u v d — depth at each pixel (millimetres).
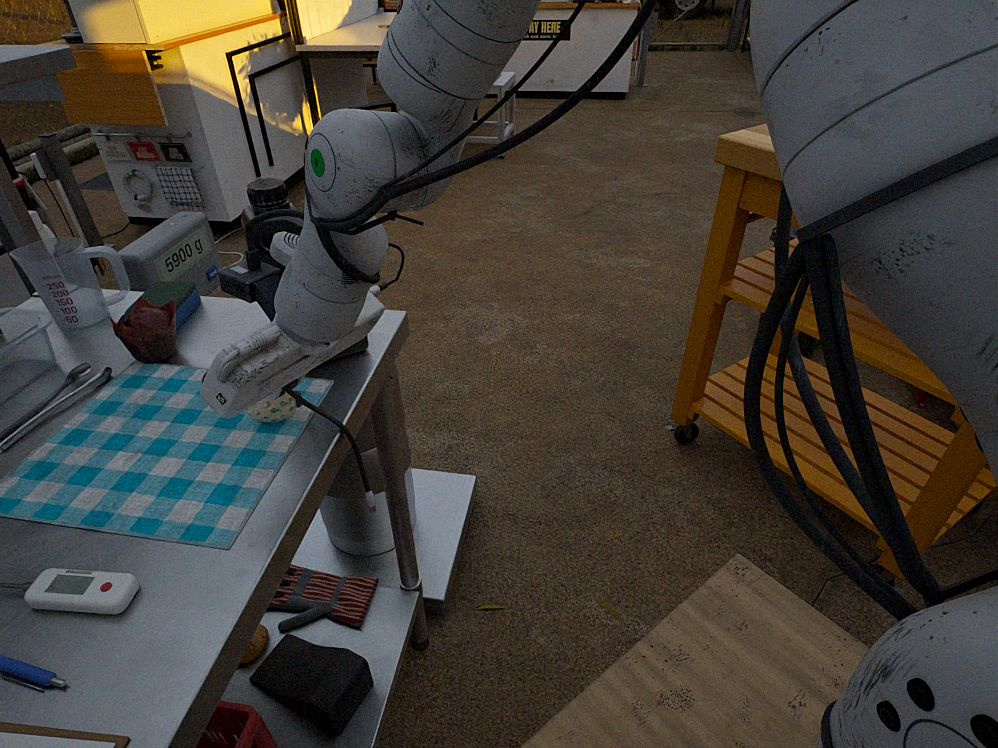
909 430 1610
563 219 3308
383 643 1111
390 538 1450
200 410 699
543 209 3431
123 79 2615
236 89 3038
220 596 503
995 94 156
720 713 455
